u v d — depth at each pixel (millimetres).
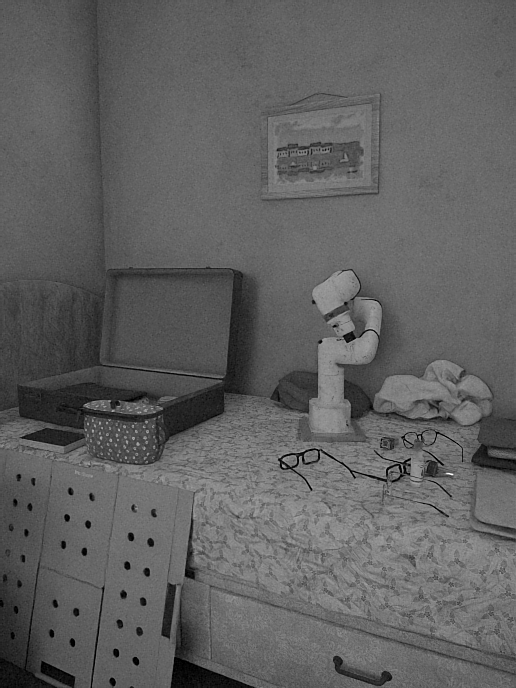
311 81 1932
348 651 1156
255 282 2143
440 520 1086
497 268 1738
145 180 2317
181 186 2239
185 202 2241
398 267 1882
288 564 1160
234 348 1923
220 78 2093
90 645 1322
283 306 2102
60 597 1385
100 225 2436
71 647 1347
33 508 1470
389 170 1851
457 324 1818
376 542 1065
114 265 2457
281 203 2048
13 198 2009
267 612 1239
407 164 1822
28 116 2043
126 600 1295
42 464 1478
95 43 2328
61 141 2198
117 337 2217
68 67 2202
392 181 1852
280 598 1222
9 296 1935
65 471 1438
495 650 983
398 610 1066
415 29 1750
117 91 2323
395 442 1530
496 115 1678
